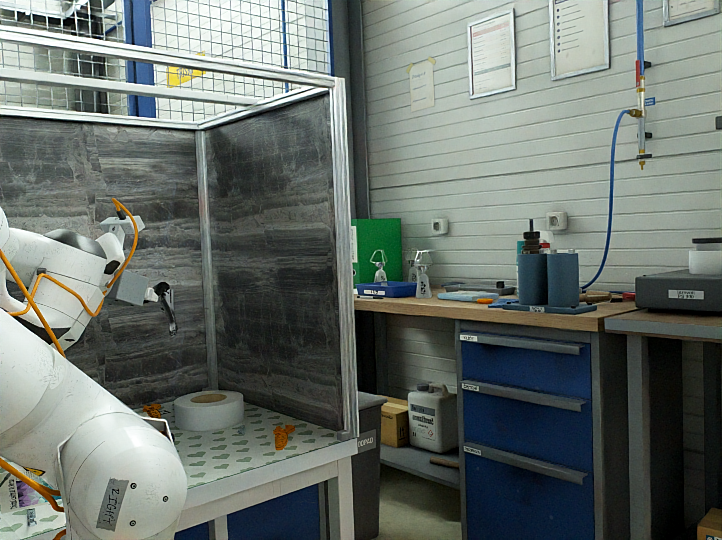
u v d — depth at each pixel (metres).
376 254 3.074
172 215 1.726
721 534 1.764
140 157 1.668
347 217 1.335
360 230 3.004
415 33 3.065
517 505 2.078
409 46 3.098
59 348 0.828
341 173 1.323
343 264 1.330
